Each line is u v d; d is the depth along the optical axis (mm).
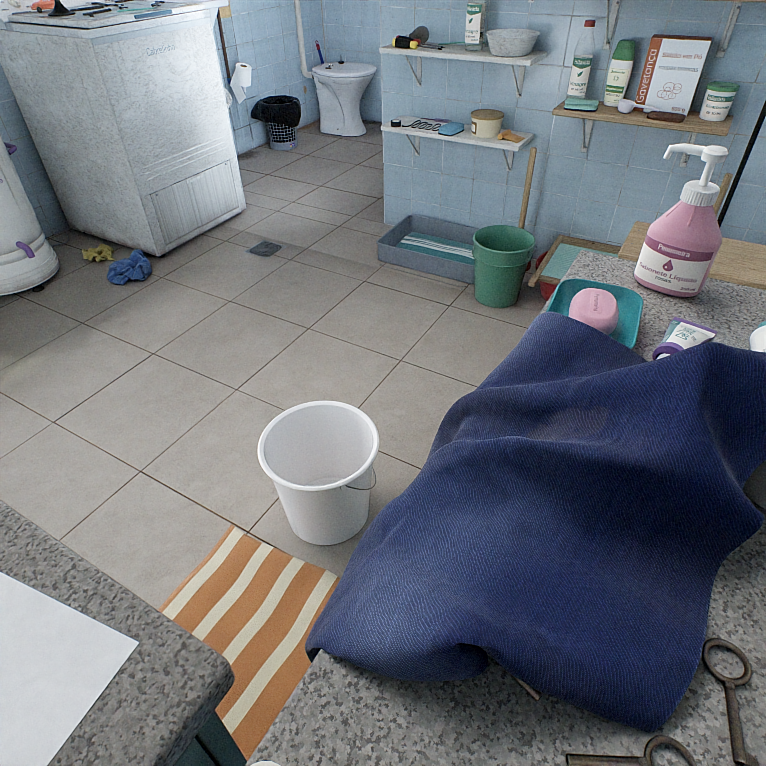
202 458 1551
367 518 1384
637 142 1948
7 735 290
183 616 1188
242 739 1006
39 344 1992
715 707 294
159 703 301
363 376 1815
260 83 3550
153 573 1279
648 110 1800
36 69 2117
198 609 1201
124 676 313
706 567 352
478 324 2033
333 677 310
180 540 1346
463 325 2030
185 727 297
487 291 2075
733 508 329
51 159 2425
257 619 1183
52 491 1471
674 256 581
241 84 3225
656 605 328
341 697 302
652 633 309
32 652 323
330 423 1369
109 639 328
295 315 2104
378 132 3889
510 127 2144
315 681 308
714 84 1686
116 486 1480
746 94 1716
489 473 399
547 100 2020
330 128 3872
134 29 2011
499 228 2102
